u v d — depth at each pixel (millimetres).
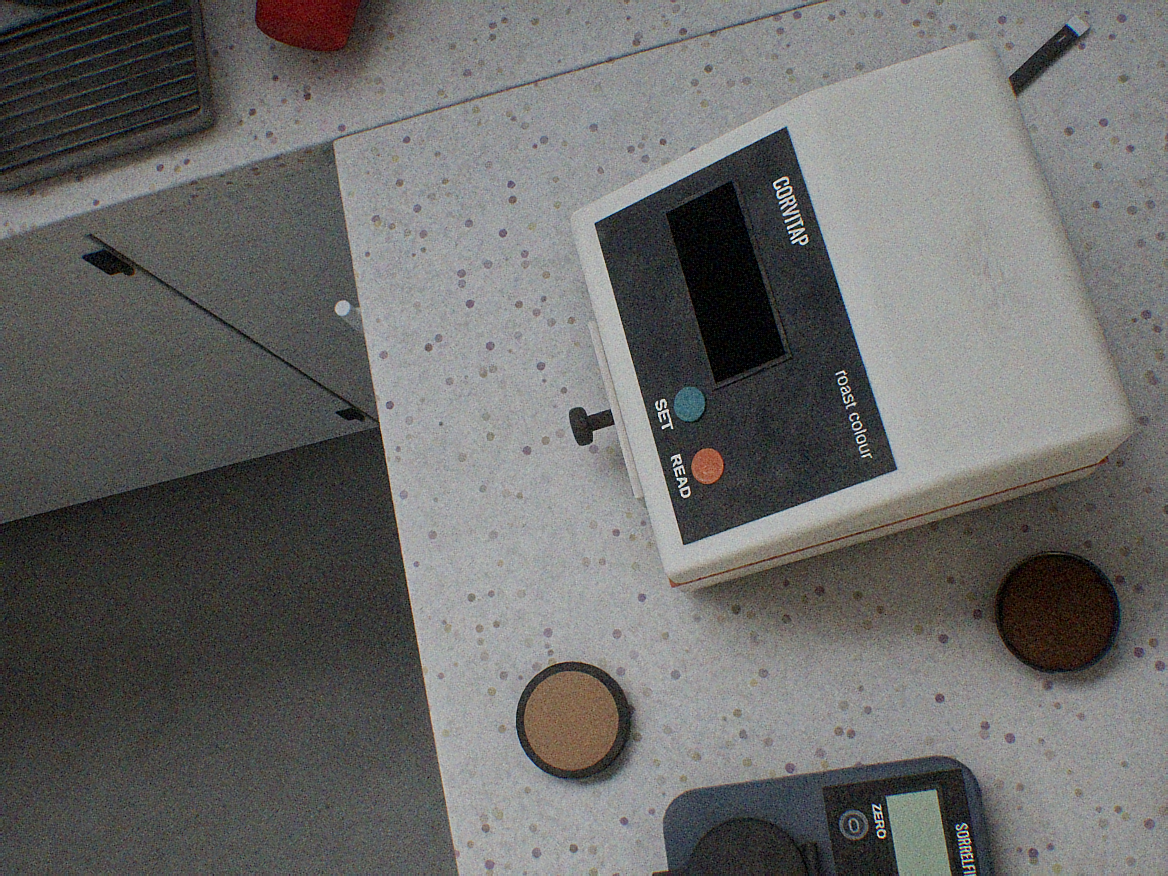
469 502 826
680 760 774
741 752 768
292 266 1144
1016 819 735
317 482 1809
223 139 908
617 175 851
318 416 1595
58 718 1812
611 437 818
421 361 850
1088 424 623
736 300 689
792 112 683
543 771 786
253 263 1120
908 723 755
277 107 905
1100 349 633
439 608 817
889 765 726
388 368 853
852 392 654
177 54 924
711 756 771
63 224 927
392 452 842
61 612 1841
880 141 668
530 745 779
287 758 1743
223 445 1629
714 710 776
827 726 762
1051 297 637
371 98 893
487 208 862
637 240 725
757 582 785
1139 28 808
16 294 1076
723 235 696
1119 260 783
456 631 812
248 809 1739
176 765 1768
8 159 933
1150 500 754
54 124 931
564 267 845
